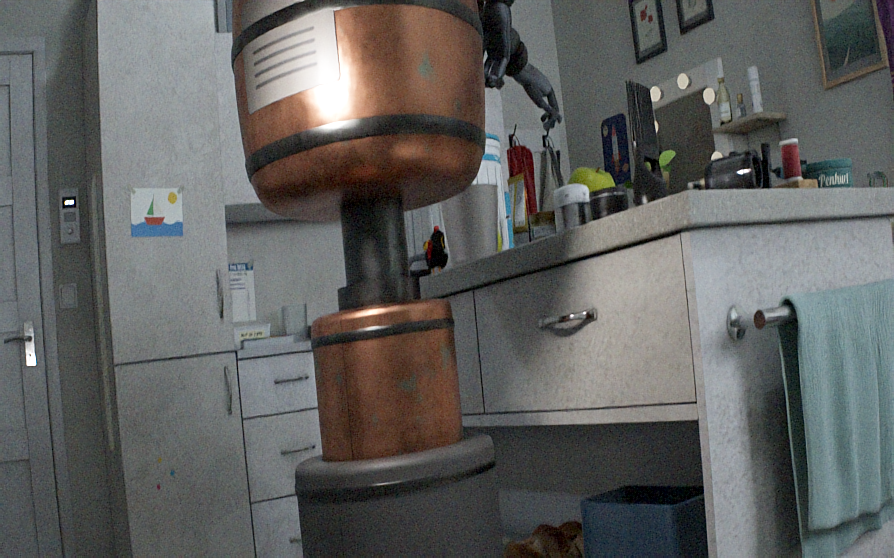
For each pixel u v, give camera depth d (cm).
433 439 121.9
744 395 122.0
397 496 115.1
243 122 123.6
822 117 348.8
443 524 116.5
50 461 349.1
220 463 335.6
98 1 325.0
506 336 160.5
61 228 357.4
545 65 502.8
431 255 193.0
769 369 125.4
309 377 357.9
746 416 121.9
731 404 120.4
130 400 319.8
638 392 130.1
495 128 415.9
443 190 130.4
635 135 129.2
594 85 480.5
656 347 126.1
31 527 343.2
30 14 358.8
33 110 358.6
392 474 115.2
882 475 127.5
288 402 352.3
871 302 128.2
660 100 431.0
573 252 139.3
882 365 128.5
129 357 321.1
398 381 120.5
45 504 346.1
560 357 146.7
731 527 118.5
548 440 196.1
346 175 116.3
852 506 120.2
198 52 345.1
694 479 156.5
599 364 137.8
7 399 343.2
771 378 125.5
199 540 328.2
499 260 158.0
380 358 120.4
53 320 353.8
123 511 323.5
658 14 429.6
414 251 212.2
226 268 344.1
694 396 119.8
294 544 347.8
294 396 353.9
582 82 489.5
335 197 122.9
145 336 325.0
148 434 322.2
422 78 116.6
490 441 127.4
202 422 333.5
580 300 141.2
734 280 122.9
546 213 151.3
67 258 360.4
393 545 114.8
